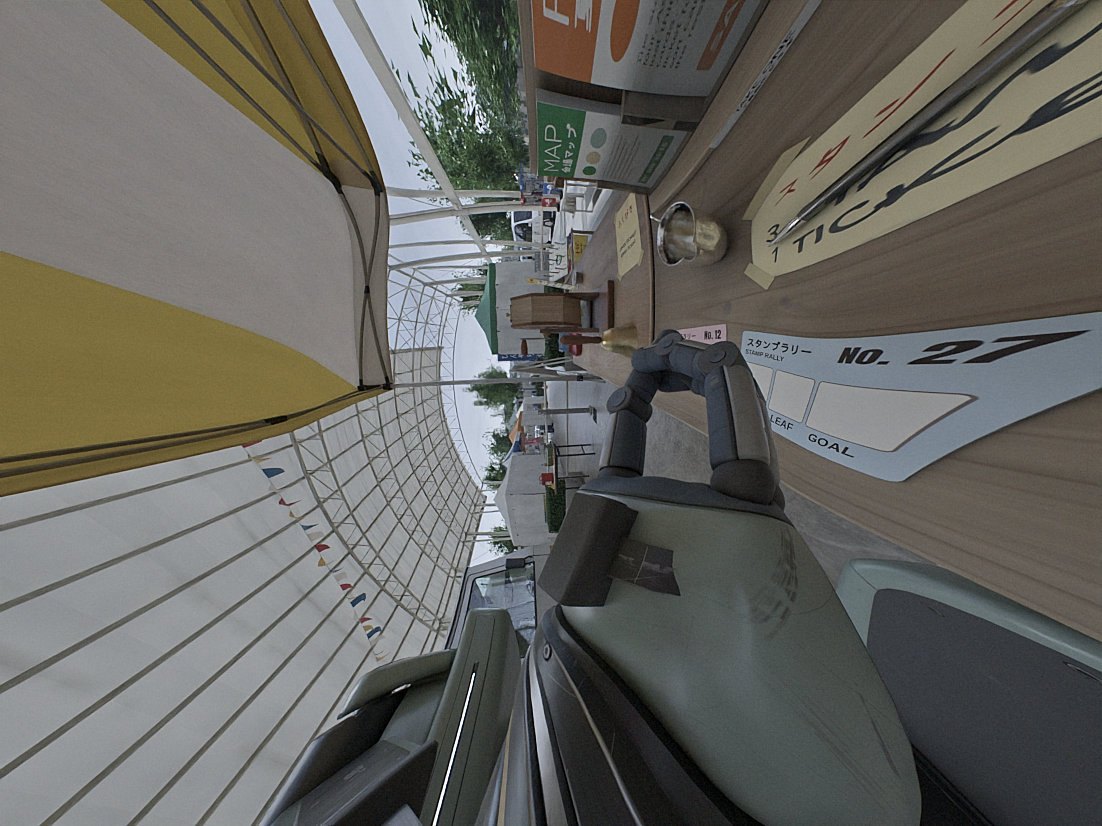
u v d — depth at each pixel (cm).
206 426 65.3
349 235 111.9
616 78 18.5
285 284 89.8
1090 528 8.8
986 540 9.7
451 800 20.5
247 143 87.9
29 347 58.6
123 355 63.3
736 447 5.5
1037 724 30.5
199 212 77.7
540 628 5.5
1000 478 9.3
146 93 78.1
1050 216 9.1
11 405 55.1
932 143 10.7
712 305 25.9
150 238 73.1
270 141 92.2
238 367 74.9
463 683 24.6
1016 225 9.3
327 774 24.3
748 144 17.0
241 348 78.2
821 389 13.2
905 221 10.6
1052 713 29.8
